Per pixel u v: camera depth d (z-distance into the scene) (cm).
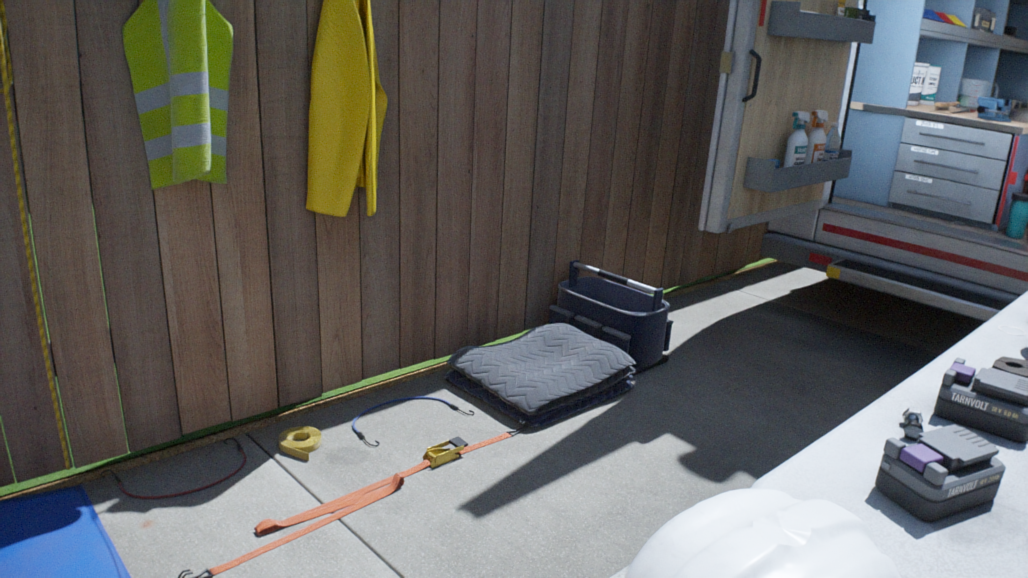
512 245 274.3
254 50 191.0
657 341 271.4
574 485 202.2
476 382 248.4
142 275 188.4
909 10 296.9
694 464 215.4
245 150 197.2
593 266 309.9
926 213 311.2
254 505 186.7
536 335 270.2
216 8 181.4
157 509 182.2
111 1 164.6
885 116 314.8
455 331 267.4
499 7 239.0
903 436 89.6
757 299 356.0
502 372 242.4
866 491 78.1
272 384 223.5
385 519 184.3
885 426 91.9
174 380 203.4
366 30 193.9
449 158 242.9
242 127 194.8
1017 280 267.5
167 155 181.3
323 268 223.4
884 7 304.0
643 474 209.1
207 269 199.7
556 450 218.4
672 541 50.2
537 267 286.9
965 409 92.0
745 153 255.0
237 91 191.2
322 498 191.1
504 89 250.2
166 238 189.9
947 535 71.0
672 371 274.3
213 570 162.9
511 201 267.5
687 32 306.6
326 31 195.7
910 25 298.0
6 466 177.5
